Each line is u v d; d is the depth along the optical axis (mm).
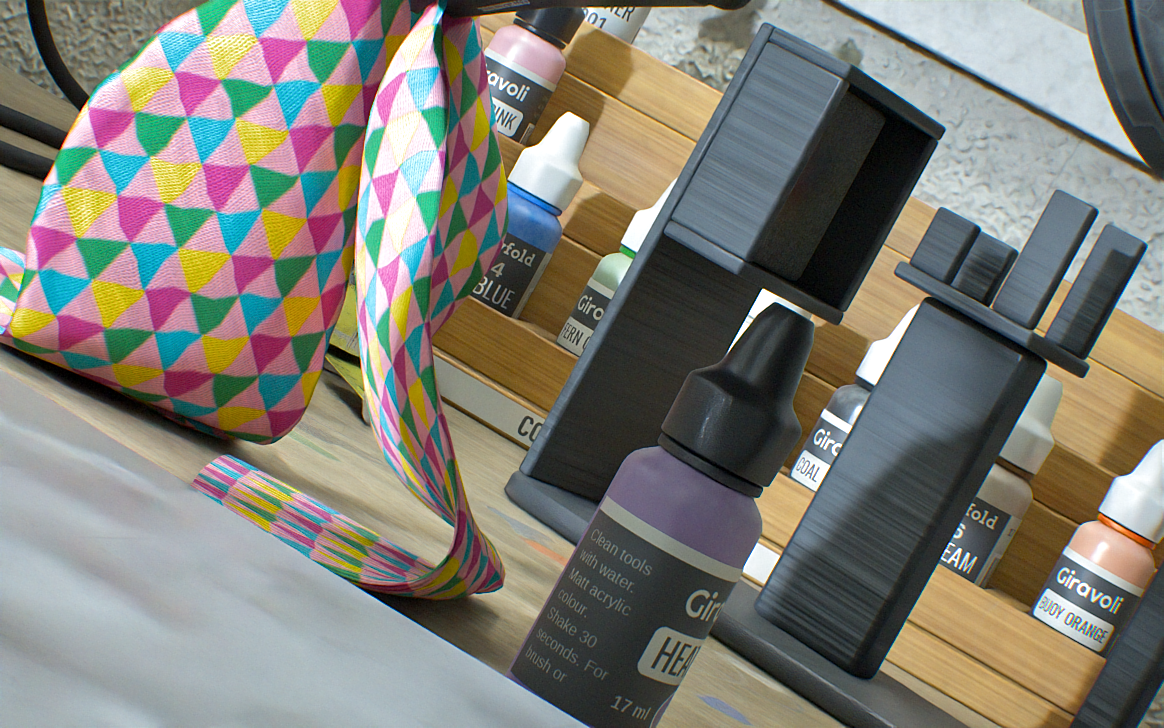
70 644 291
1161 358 912
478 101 568
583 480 754
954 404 698
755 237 716
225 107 550
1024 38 1064
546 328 905
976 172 1081
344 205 567
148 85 547
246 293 558
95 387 572
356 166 566
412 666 369
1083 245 1069
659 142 951
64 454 381
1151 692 659
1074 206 680
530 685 465
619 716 463
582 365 736
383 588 504
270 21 553
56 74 1072
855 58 1096
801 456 850
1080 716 662
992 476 830
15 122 951
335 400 739
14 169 852
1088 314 705
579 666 462
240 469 552
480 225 578
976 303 689
